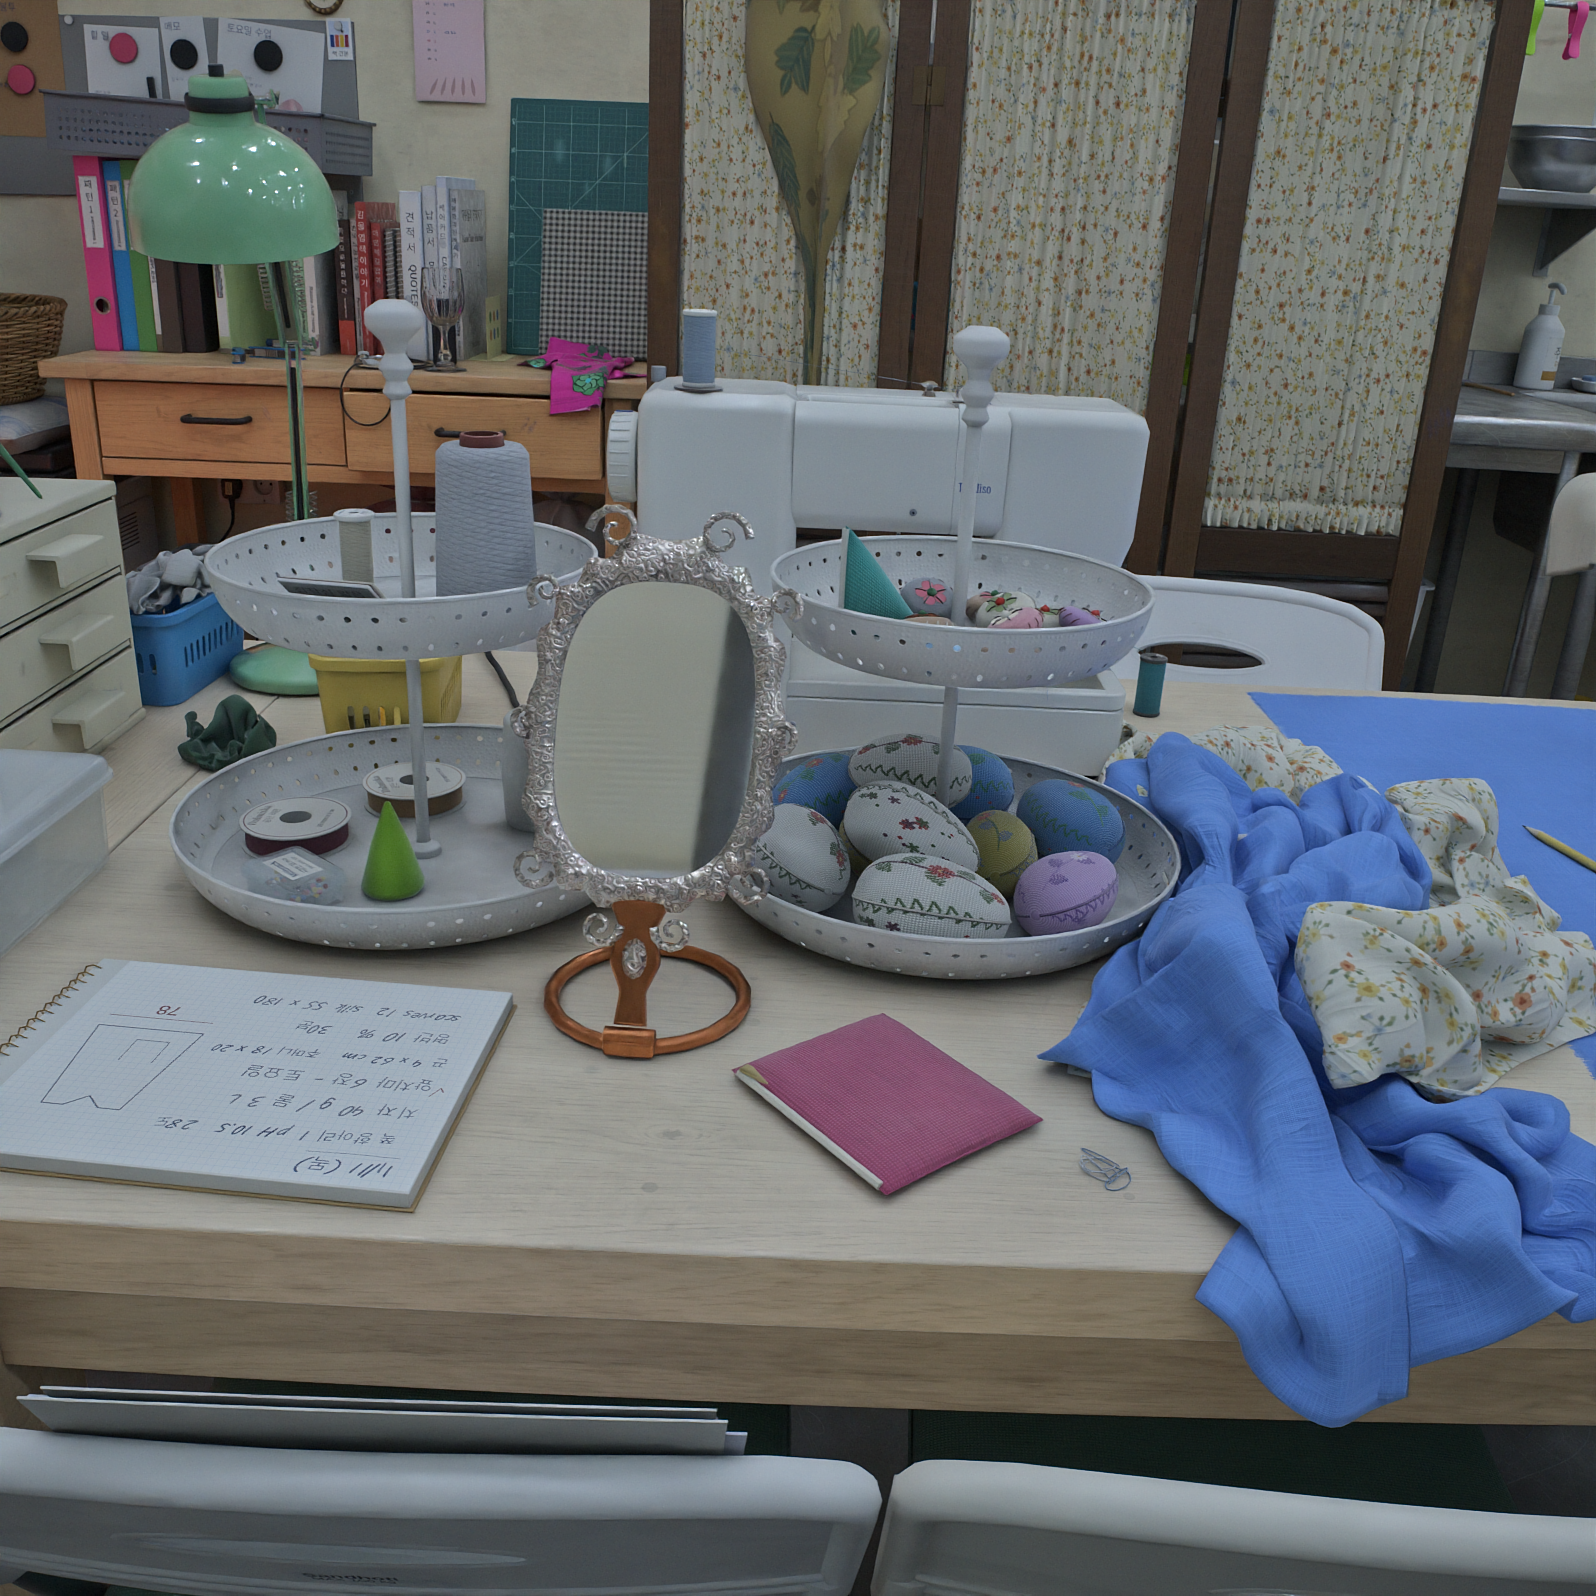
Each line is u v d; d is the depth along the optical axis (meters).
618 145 2.542
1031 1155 0.709
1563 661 2.338
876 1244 0.642
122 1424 0.469
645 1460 0.478
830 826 0.931
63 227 2.616
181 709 1.249
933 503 1.104
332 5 2.463
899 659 0.816
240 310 2.469
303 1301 0.645
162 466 2.358
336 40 2.487
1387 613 2.185
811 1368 0.689
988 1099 0.728
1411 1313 0.633
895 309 2.122
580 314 2.558
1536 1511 1.406
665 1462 0.479
